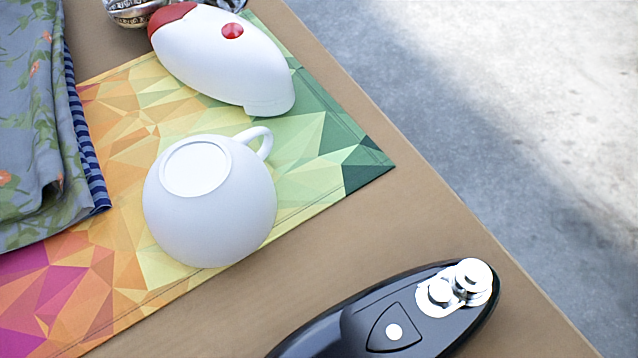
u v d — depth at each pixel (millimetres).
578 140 1418
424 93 1554
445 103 1525
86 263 374
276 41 503
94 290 362
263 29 515
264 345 334
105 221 394
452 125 1475
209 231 332
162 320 348
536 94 1524
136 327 347
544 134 1437
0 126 429
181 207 326
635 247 1226
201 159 344
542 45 1643
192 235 332
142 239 383
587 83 1537
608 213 1282
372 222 382
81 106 462
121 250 379
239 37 405
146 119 453
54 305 357
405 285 315
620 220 1269
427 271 319
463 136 1450
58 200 386
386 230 378
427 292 312
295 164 415
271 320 344
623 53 1600
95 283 365
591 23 1688
